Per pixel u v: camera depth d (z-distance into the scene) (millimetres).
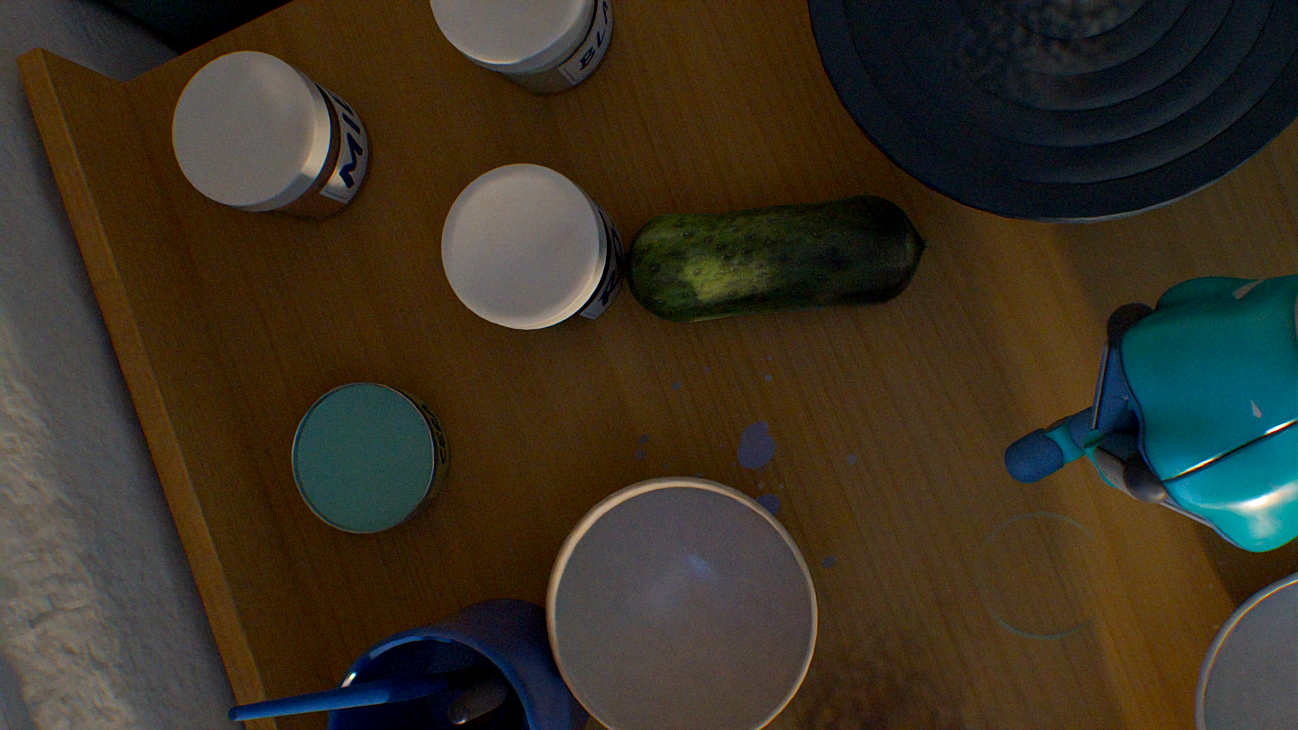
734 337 617
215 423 637
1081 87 485
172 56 820
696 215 581
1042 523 588
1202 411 332
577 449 631
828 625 605
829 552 606
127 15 781
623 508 580
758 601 595
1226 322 332
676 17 627
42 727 480
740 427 616
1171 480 337
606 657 592
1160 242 581
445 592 642
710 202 621
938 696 595
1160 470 338
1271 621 547
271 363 664
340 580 653
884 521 601
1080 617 583
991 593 591
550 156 637
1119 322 367
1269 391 321
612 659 593
